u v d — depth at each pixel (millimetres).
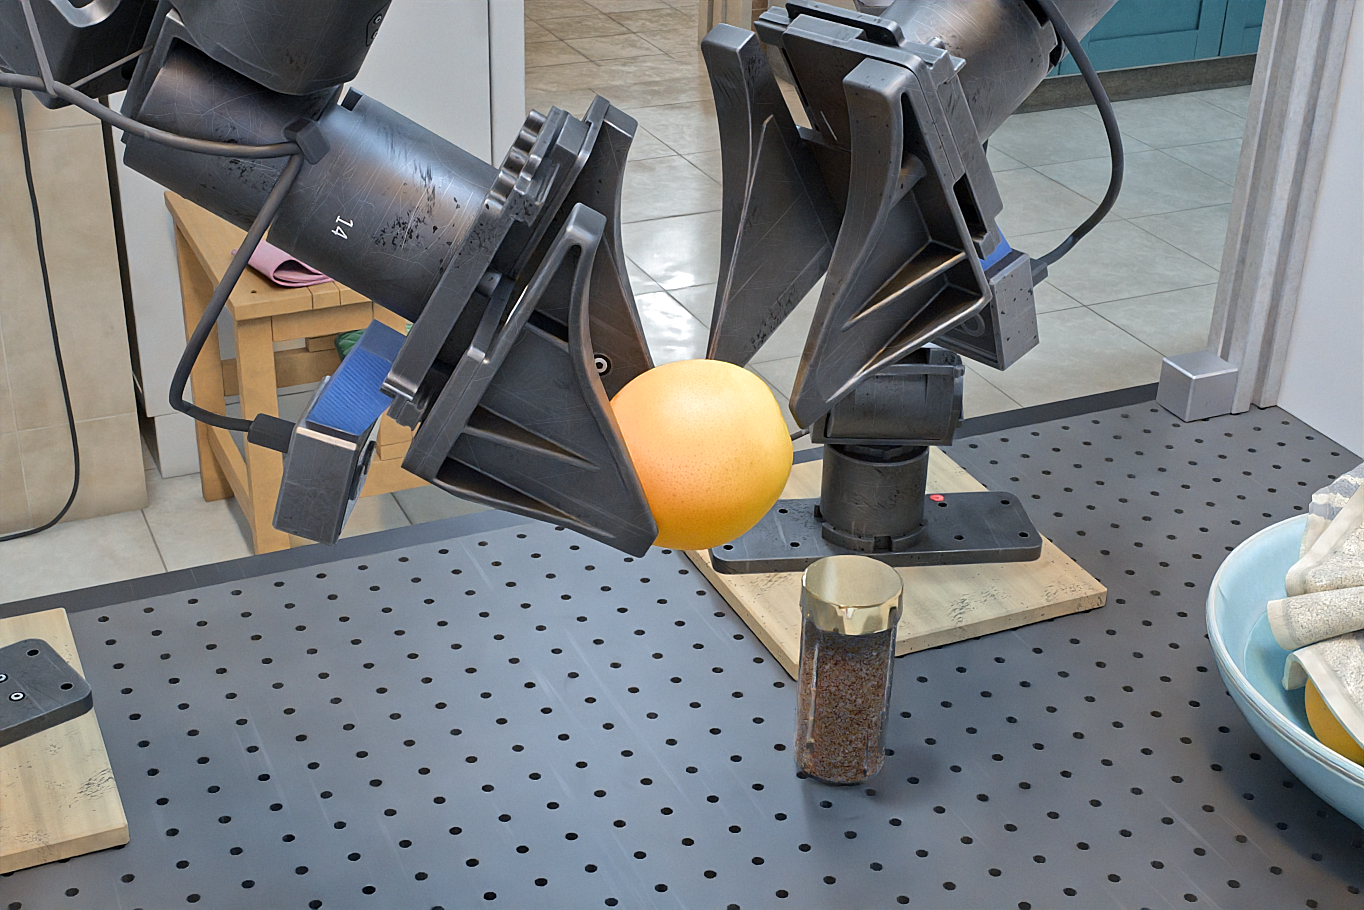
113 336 2453
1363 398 1268
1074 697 1021
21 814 890
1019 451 1276
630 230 3561
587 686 1018
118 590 1097
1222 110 4334
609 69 4501
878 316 637
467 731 979
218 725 978
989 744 981
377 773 946
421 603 1087
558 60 4558
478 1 2539
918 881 884
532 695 1009
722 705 1006
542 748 968
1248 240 1299
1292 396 1332
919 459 1091
